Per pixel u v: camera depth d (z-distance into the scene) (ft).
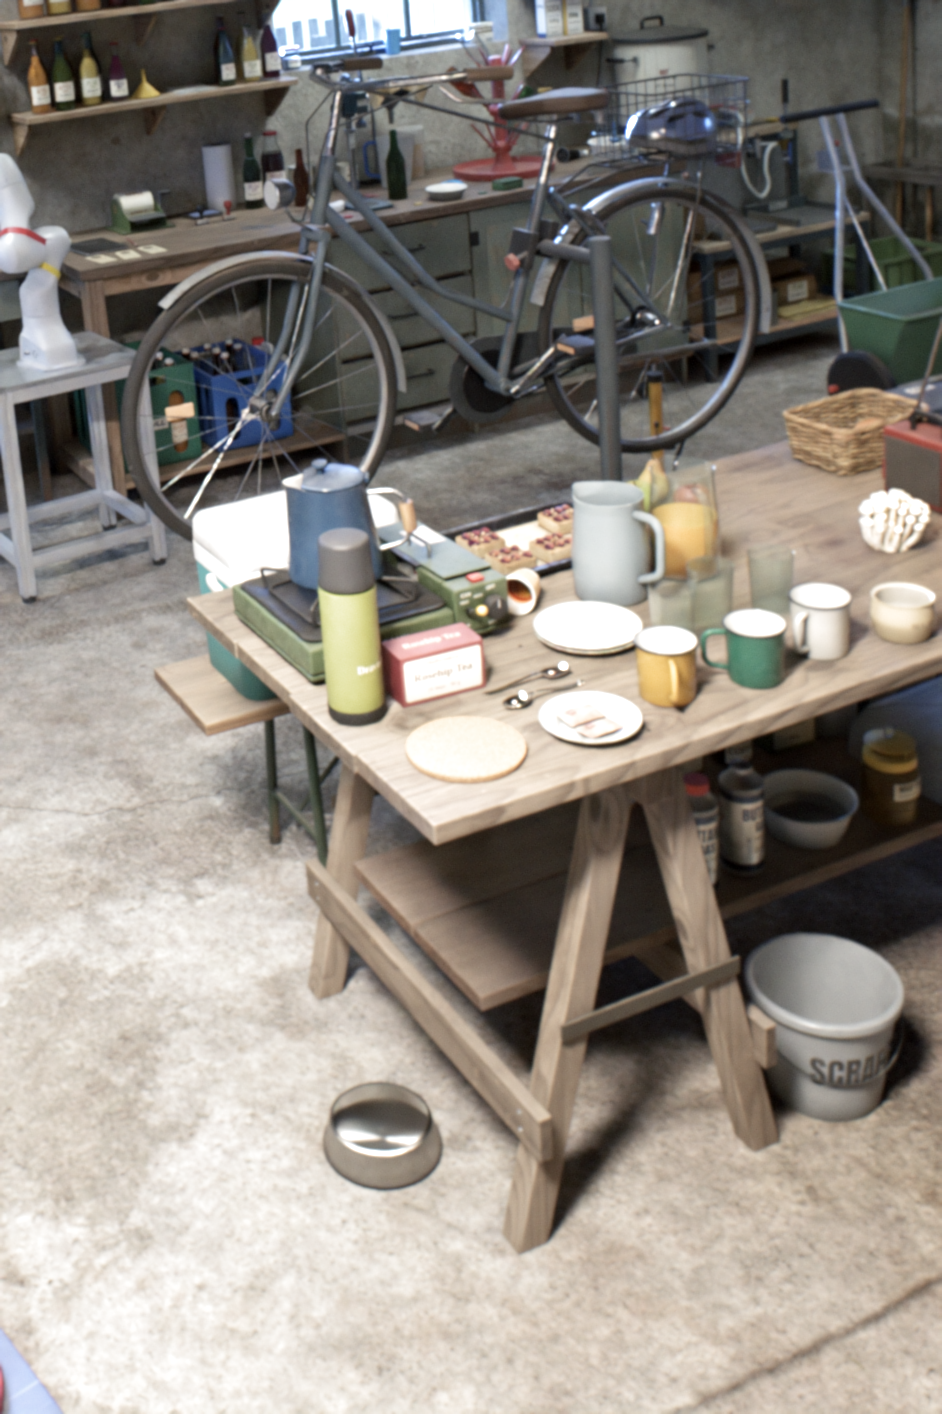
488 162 19.165
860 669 6.782
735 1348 6.173
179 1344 6.549
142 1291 6.850
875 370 12.609
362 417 17.224
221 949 9.241
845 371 12.935
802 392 17.788
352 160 17.570
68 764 11.625
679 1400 5.981
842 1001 7.698
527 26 19.681
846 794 8.248
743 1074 7.066
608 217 12.210
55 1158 7.720
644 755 6.345
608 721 6.561
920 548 7.893
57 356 14.682
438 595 7.591
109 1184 7.508
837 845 8.100
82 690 12.780
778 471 9.171
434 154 19.492
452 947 7.718
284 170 18.347
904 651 6.883
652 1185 7.071
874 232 21.940
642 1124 7.450
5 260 14.608
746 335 12.827
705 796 7.774
